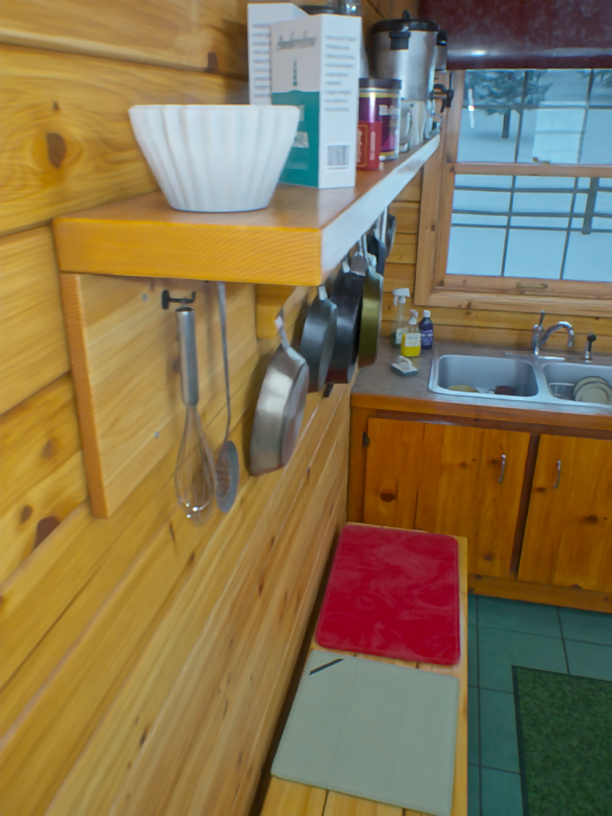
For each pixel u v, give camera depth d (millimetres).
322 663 1817
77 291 567
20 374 531
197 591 998
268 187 586
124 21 637
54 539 604
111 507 660
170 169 559
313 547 1987
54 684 624
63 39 545
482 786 1993
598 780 2007
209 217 552
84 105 584
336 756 1556
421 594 2072
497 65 2480
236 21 935
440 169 2746
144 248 539
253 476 1229
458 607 2019
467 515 2563
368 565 2203
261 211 586
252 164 554
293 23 726
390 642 1884
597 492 2413
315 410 1823
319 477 1973
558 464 2392
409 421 2464
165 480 840
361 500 2662
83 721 687
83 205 597
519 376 2802
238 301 995
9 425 524
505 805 1939
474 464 2474
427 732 1618
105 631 716
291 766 1531
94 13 586
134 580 776
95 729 716
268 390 1137
